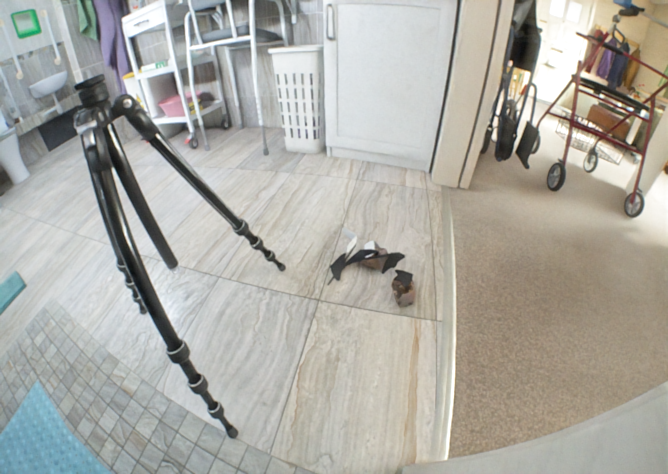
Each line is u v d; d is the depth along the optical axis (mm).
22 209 1037
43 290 600
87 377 429
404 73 857
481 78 716
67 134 2144
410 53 801
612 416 67
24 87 1441
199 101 1332
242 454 372
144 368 473
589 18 2298
